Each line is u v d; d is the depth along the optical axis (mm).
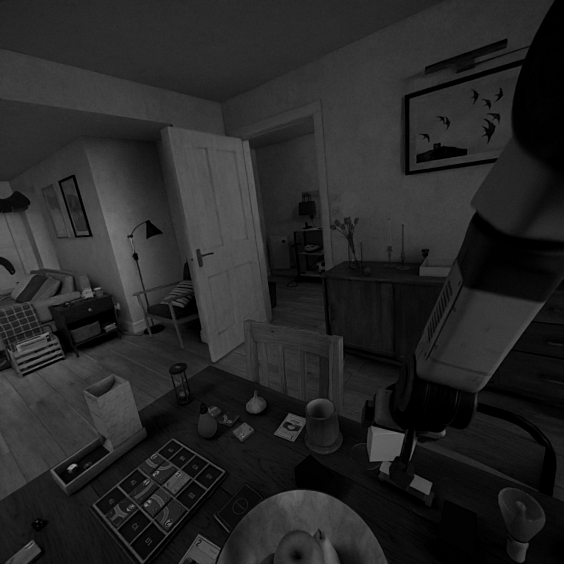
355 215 2310
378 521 552
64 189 3616
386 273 1949
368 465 667
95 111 1967
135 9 1416
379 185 2135
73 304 3077
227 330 2737
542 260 200
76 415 2134
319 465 626
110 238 3246
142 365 2742
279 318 3450
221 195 2592
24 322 2962
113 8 1391
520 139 169
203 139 2391
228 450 756
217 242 2598
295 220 4924
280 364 1084
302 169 4574
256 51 1942
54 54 1699
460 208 1874
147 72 2043
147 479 683
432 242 2029
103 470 742
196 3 1426
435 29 1700
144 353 2981
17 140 2879
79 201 3442
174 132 2158
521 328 239
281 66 2202
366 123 2070
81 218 3550
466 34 1627
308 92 2259
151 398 2226
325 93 2184
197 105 2603
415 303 1781
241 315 2898
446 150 1827
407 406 330
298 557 402
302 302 3889
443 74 1736
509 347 253
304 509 534
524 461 641
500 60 1575
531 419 1620
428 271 1773
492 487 588
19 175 4575
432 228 2004
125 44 1687
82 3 1336
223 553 462
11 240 5120
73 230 3770
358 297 2030
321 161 2335
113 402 761
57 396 2406
